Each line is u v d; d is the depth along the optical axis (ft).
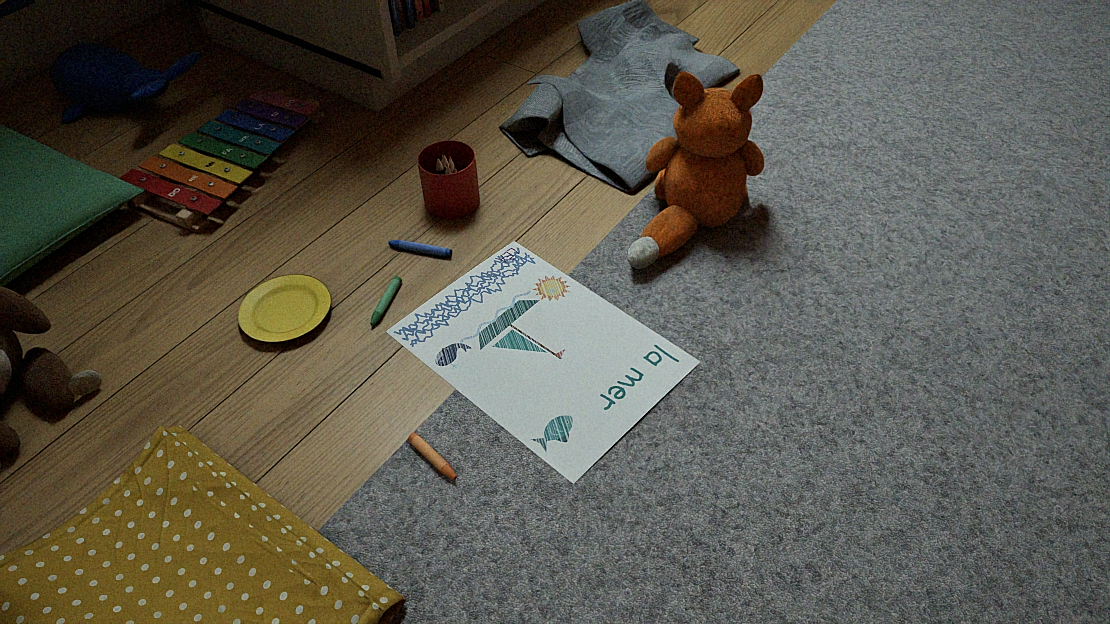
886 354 2.934
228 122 3.847
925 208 3.497
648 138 3.696
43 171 3.361
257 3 4.029
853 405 2.780
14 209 3.195
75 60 3.996
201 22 4.539
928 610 2.277
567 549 2.430
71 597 2.239
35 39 4.324
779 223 3.438
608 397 2.810
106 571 2.337
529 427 2.734
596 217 3.479
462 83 4.237
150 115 4.089
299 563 2.314
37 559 2.312
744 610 2.291
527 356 2.942
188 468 2.528
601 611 2.297
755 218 3.462
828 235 3.383
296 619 2.238
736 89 3.020
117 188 3.411
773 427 2.723
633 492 2.561
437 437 2.714
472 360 2.935
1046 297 3.120
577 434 2.709
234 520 2.418
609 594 2.331
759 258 3.291
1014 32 4.576
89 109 4.143
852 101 4.080
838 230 3.404
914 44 4.478
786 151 3.791
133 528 2.447
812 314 3.075
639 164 3.606
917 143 3.828
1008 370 2.874
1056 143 3.824
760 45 4.475
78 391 2.806
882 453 2.644
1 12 1.870
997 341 2.969
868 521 2.476
